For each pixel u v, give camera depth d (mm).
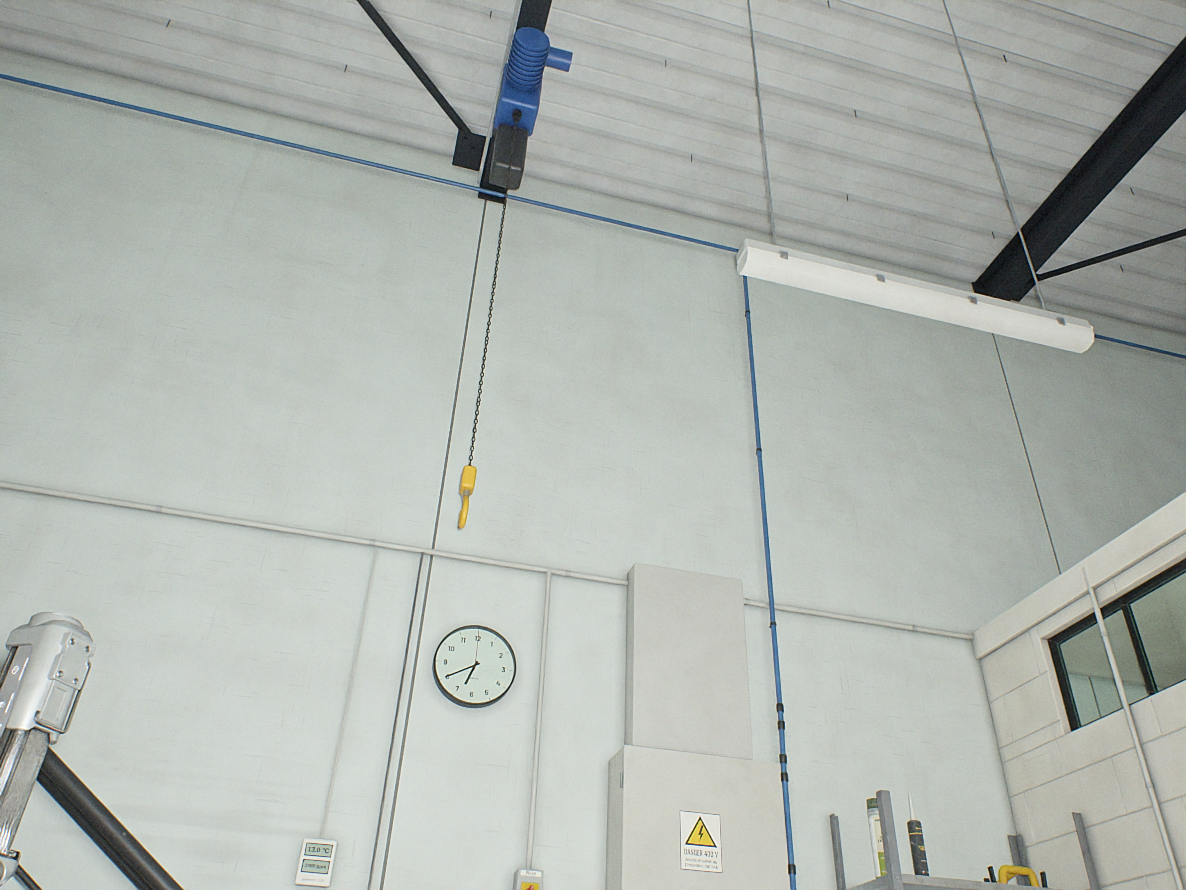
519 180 4106
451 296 4570
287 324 4213
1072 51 4510
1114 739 3392
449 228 4823
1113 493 5067
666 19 4461
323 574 3607
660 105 4873
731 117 4872
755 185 5224
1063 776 3601
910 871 3582
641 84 4732
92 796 2167
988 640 4146
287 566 3586
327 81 4778
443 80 4751
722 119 4930
